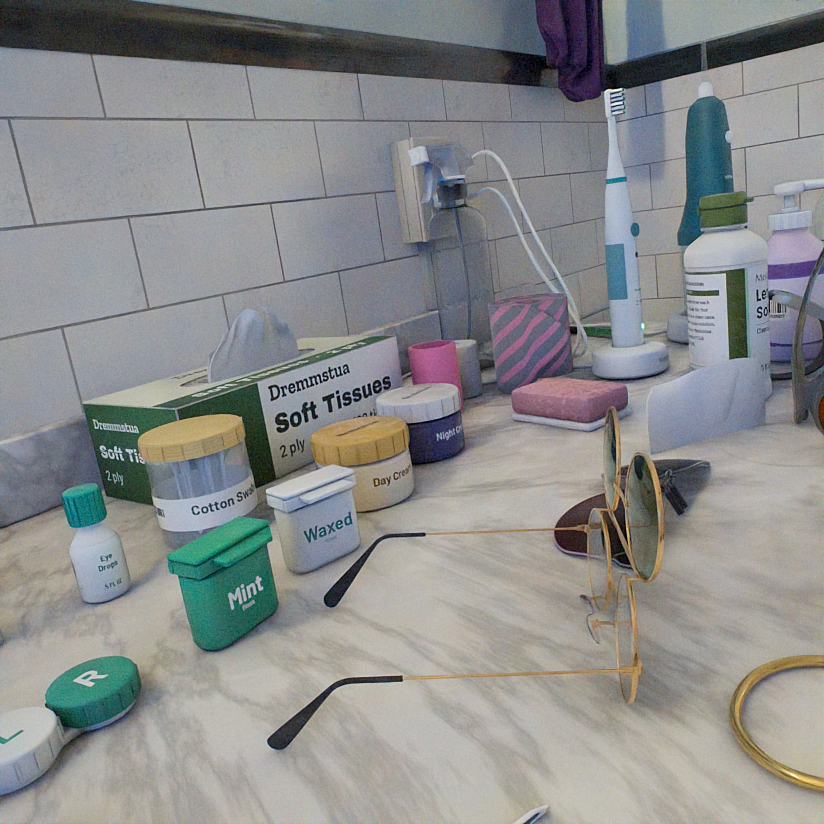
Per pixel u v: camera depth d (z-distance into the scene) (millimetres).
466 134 961
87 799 247
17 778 253
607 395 562
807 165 1123
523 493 456
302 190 755
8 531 523
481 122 984
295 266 753
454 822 216
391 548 406
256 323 583
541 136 1100
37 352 563
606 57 1272
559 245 1155
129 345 620
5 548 490
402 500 470
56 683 293
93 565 384
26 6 534
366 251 830
